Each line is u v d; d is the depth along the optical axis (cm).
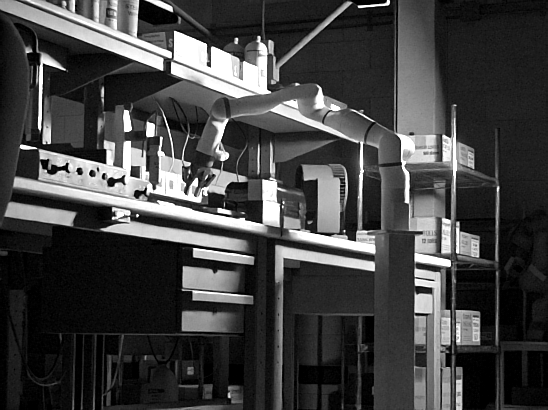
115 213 366.8
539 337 819.0
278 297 469.2
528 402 817.8
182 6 1074.5
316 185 623.5
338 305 588.5
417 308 598.0
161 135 1072.3
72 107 1104.7
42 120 479.5
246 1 1052.6
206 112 609.1
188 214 404.8
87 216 362.9
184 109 626.8
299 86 519.2
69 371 478.2
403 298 486.5
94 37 442.8
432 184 740.0
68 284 426.1
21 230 448.5
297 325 654.3
